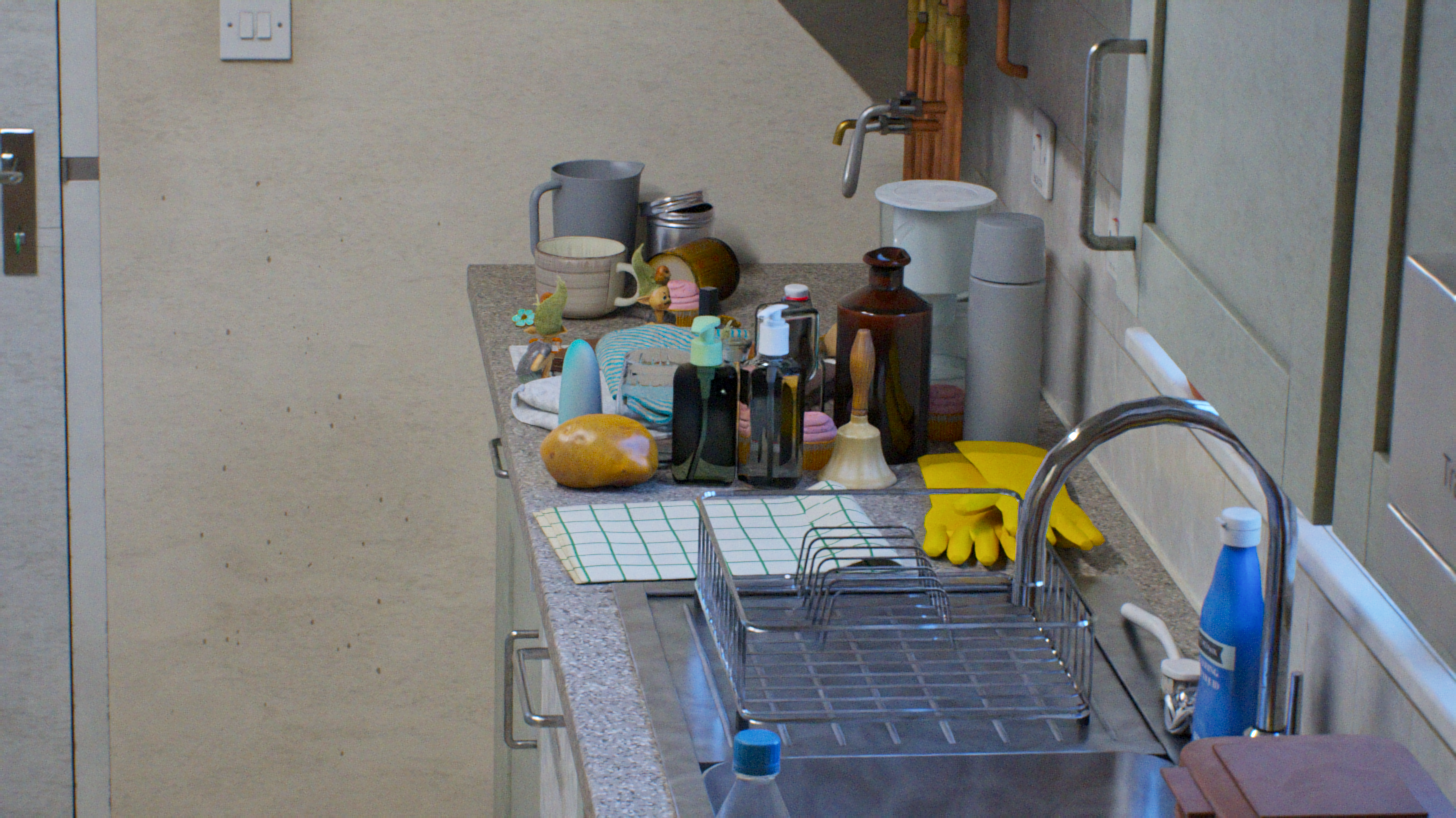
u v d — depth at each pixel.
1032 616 3.607
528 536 3.887
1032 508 3.054
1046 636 3.550
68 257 4.838
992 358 4.122
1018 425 4.143
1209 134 2.368
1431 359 1.407
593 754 3.297
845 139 4.915
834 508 3.906
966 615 3.602
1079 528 3.838
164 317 4.874
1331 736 2.876
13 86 4.771
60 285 4.847
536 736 4.345
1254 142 2.263
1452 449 1.383
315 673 5.027
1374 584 3.149
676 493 4.005
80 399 4.890
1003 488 3.699
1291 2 2.181
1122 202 2.571
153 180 4.824
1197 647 3.596
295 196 4.851
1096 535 3.805
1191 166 2.413
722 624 3.479
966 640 3.602
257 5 4.770
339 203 4.860
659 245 4.771
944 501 3.959
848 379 4.110
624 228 4.773
